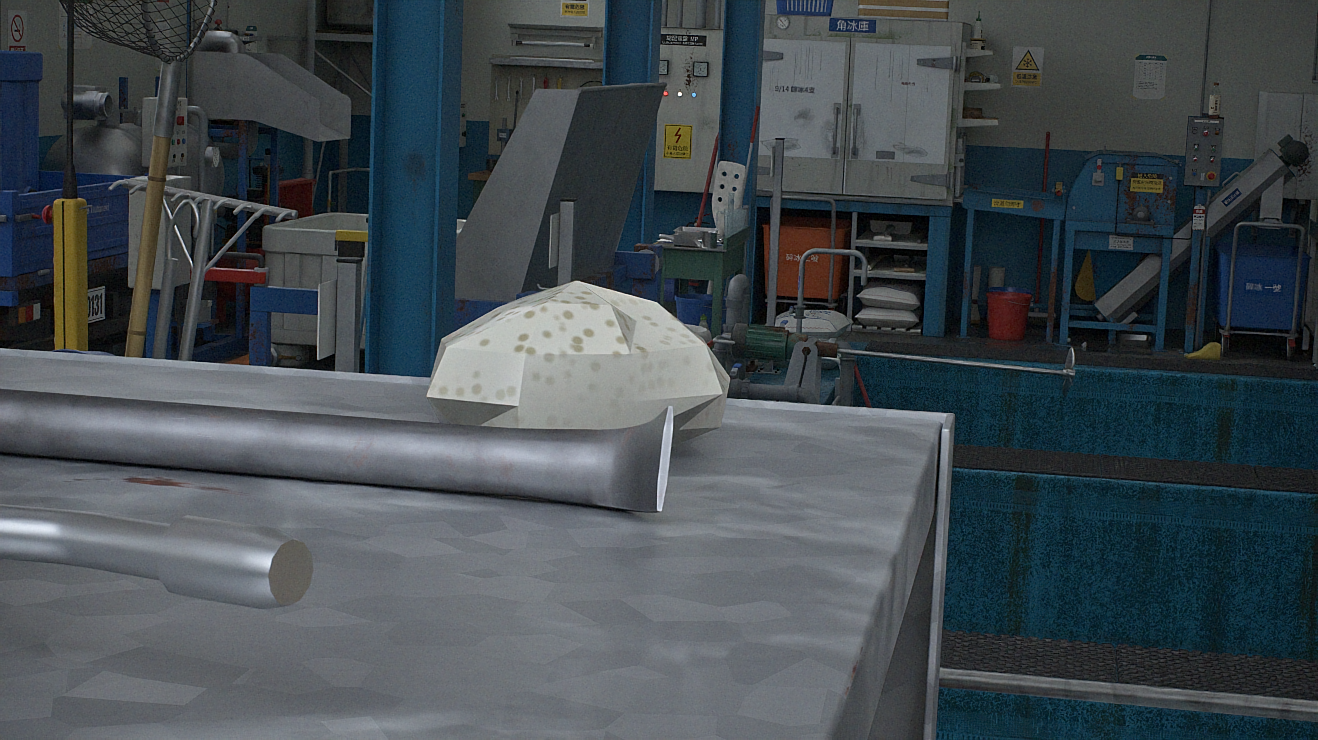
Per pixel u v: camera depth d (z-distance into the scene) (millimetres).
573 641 491
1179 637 9117
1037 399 12393
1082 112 15774
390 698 443
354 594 523
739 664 478
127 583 525
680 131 16054
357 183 16743
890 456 731
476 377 669
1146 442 12325
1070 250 14625
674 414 693
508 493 635
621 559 570
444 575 545
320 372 848
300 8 15786
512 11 16378
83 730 415
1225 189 14689
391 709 436
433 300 6325
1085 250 15891
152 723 421
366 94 16645
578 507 631
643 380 683
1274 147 14876
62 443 659
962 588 9244
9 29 11465
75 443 658
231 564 409
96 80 12543
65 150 11524
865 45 14614
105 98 11171
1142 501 9074
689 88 16004
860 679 490
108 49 12673
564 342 672
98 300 10238
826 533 611
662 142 16086
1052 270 14717
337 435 643
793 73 14717
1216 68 15581
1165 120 15684
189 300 4529
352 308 4591
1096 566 9141
